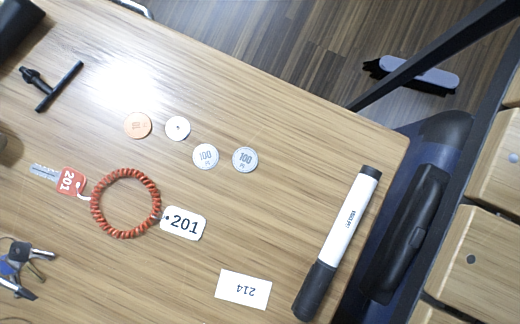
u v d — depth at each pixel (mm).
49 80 278
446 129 469
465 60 1151
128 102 278
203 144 275
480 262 238
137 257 271
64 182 271
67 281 269
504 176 242
